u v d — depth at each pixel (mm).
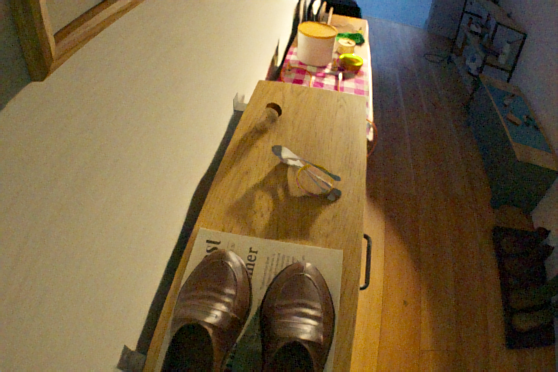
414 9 4431
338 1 3676
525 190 1718
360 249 528
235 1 592
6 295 174
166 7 348
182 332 404
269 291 446
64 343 245
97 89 265
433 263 1630
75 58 224
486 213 1865
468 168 2129
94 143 278
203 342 398
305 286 436
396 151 2194
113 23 260
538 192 1701
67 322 253
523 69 2114
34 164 202
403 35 3601
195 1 421
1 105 157
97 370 303
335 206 584
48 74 180
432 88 2806
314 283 442
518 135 1690
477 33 2589
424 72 3001
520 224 1809
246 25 707
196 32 454
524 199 1770
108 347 331
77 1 195
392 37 3514
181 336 399
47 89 200
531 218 1843
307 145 684
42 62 171
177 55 413
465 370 1223
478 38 2620
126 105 321
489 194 1974
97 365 304
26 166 193
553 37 1636
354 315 452
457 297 1492
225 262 455
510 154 1723
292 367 380
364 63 1305
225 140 732
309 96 802
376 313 1448
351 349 417
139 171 377
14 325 179
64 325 248
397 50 3278
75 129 246
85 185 274
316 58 1220
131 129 341
